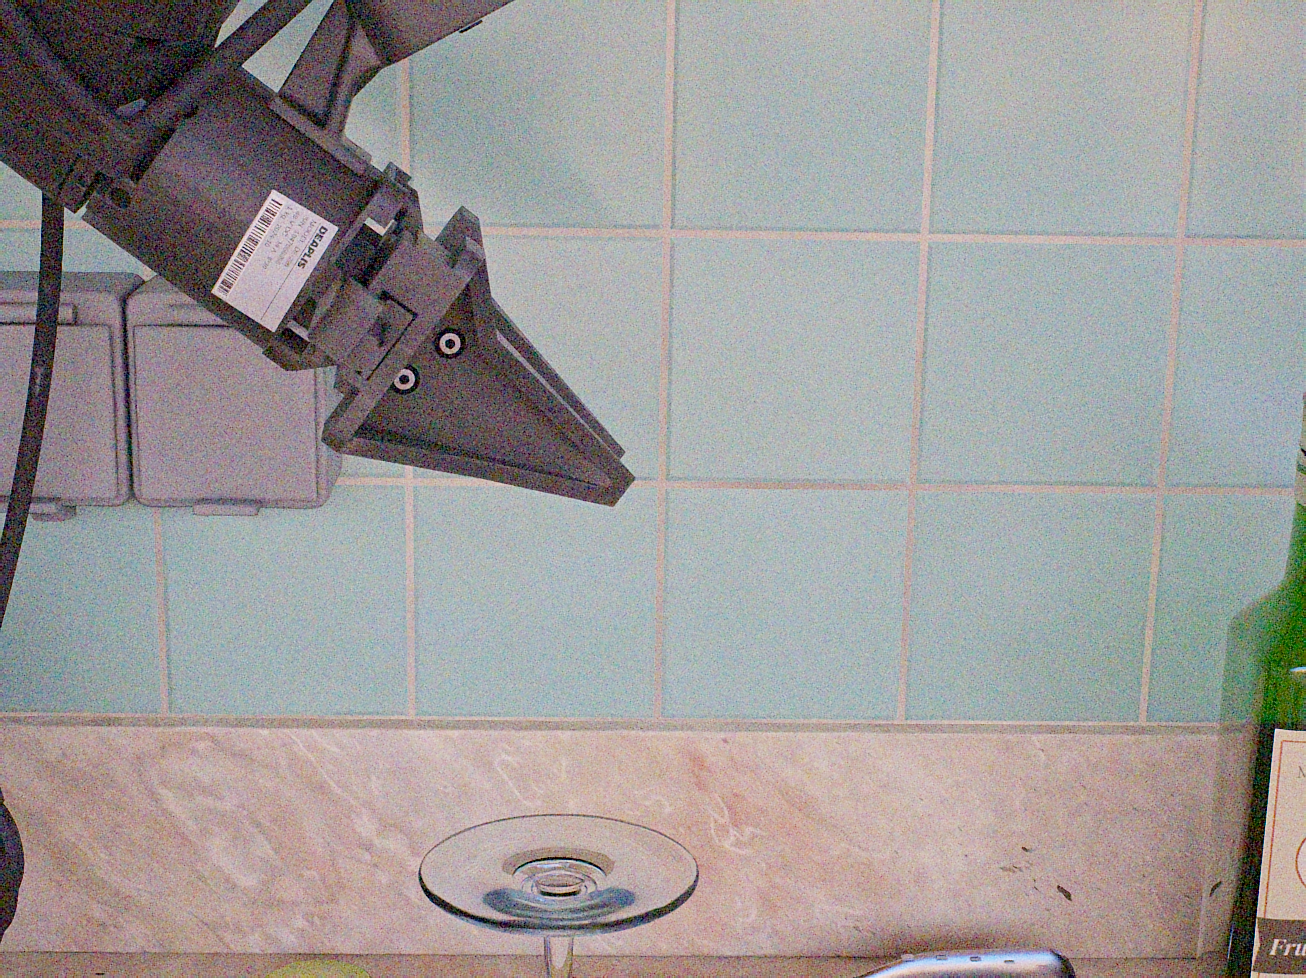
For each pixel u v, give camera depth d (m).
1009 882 0.889
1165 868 0.890
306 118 0.550
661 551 0.862
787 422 0.850
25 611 0.861
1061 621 0.874
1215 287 0.841
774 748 0.872
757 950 0.894
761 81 0.817
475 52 0.811
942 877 0.888
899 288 0.838
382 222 0.543
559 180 0.824
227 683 0.871
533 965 0.885
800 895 0.888
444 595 0.864
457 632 0.868
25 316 0.780
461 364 0.558
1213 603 0.874
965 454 0.856
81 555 0.856
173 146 0.534
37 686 0.869
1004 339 0.844
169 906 0.882
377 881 0.882
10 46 0.511
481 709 0.877
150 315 0.788
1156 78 0.820
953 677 0.879
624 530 0.860
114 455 0.796
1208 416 0.854
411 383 0.556
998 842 0.885
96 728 0.862
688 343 0.841
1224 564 0.870
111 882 0.879
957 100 0.821
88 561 0.857
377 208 0.542
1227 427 0.856
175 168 0.535
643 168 0.824
